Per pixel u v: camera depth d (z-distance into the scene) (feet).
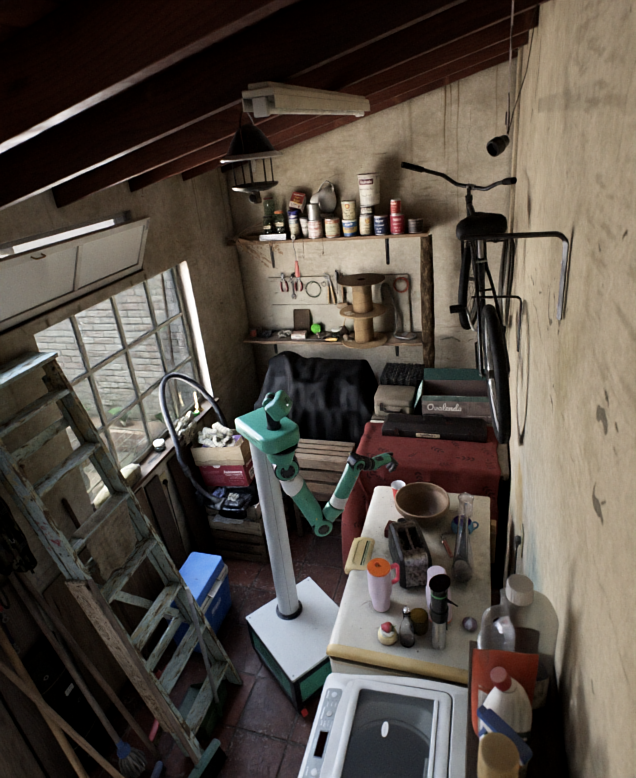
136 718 9.309
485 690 3.434
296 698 8.805
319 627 9.491
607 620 2.563
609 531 2.579
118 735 9.070
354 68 6.243
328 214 13.108
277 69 4.643
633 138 2.380
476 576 7.723
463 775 5.181
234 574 12.196
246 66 4.708
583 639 3.091
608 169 2.841
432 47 5.923
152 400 17.782
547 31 6.022
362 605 7.462
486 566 7.876
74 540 7.402
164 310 16.099
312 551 12.614
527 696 3.143
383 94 9.846
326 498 12.359
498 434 7.655
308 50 4.506
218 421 13.342
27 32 3.108
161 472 11.293
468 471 9.842
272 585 11.776
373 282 12.691
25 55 3.172
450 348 13.858
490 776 2.579
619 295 2.533
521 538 6.955
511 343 10.854
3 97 3.334
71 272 8.470
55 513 8.463
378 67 6.164
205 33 2.818
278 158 13.103
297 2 4.336
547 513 4.766
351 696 6.102
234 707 9.311
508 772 2.535
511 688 3.068
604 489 2.704
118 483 8.310
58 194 8.195
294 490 7.931
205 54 4.769
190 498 12.126
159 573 8.979
